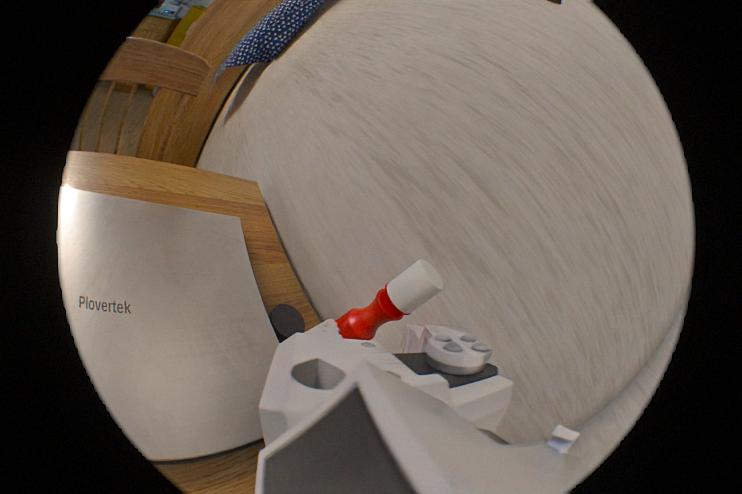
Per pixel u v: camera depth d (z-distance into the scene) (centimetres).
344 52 28.8
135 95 52.5
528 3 9.9
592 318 11.3
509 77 15.9
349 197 25.9
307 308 24.0
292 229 31.0
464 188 19.3
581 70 9.7
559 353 12.9
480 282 18.3
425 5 20.6
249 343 13.4
